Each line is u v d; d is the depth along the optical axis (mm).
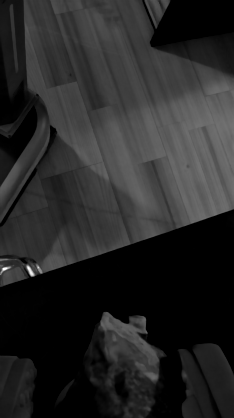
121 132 1264
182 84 1326
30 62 1249
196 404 76
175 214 1254
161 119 1294
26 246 1165
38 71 1249
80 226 1200
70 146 1231
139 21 1336
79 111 1252
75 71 1270
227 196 1293
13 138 955
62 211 1198
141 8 1345
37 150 972
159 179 1262
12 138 954
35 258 1165
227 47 1379
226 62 1368
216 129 1322
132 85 1295
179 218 1255
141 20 1338
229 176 1304
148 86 1304
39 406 105
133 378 89
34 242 1171
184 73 1333
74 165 1224
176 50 1342
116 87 1284
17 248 1160
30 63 1249
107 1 1328
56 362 347
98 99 1268
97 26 1307
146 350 99
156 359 99
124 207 1231
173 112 1305
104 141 1251
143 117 1284
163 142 1283
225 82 1355
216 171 1299
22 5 583
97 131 1252
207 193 1283
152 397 87
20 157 952
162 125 1291
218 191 1290
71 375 370
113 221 1219
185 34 1308
